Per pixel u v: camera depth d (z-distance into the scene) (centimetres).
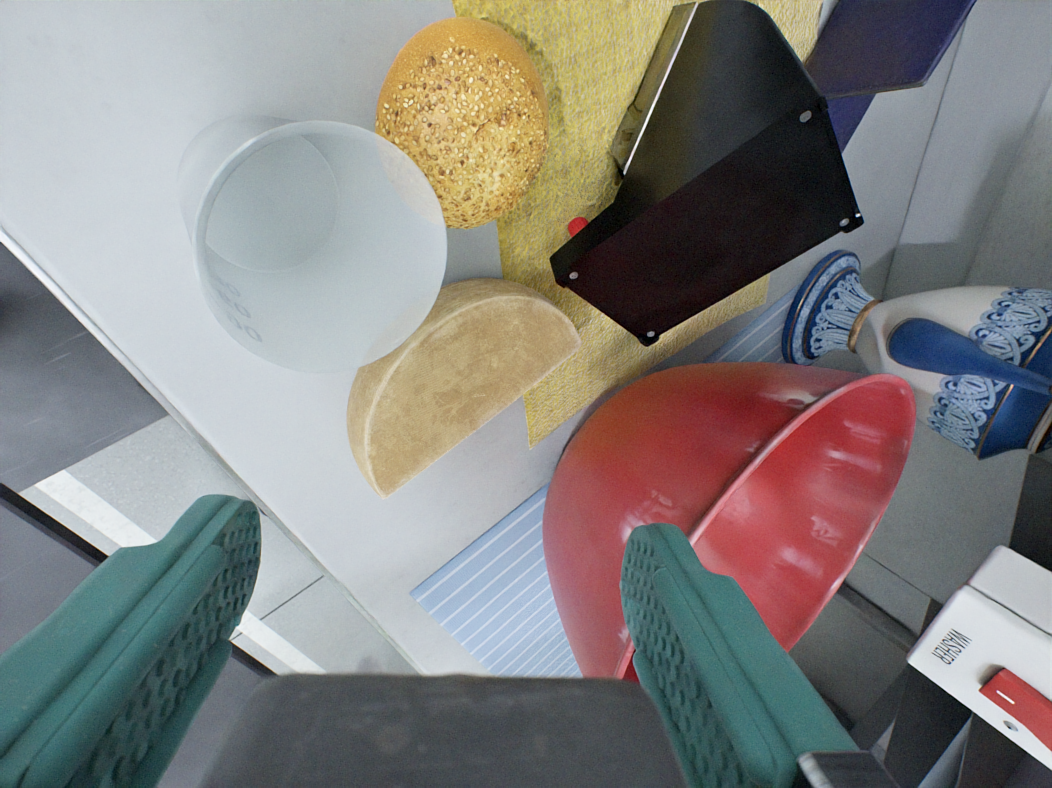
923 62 27.2
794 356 52.8
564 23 24.3
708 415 28.9
